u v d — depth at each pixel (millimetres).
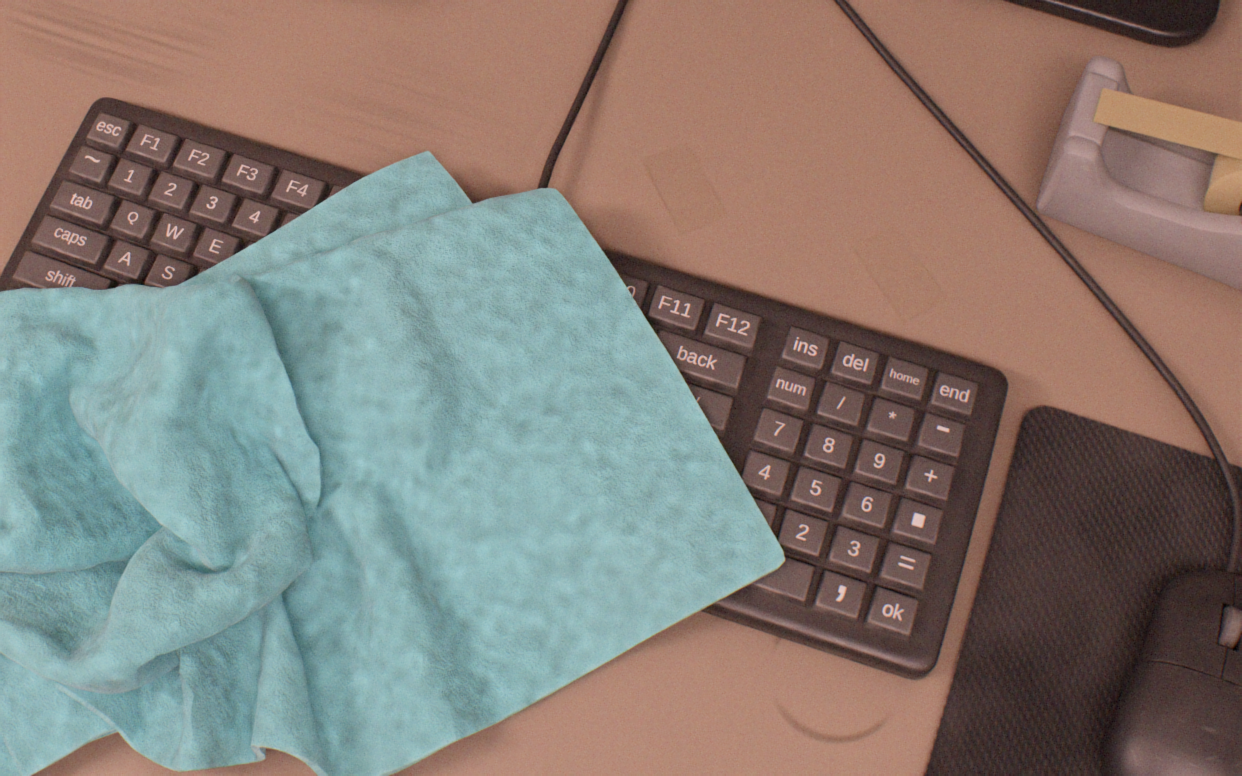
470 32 777
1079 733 566
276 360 630
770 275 690
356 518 627
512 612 618
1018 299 670
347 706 605
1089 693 574
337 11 793
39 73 793
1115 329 657
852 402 629
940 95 729
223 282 689
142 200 723
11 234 744
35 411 654
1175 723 530
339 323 656
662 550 607
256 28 793
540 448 630
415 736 584
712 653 605
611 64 758
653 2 775
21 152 768
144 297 658
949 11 754
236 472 631
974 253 684
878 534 607
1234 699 529
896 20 754
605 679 605
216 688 594
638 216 713
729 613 602
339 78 771
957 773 565
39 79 791
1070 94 722
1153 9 728
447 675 596
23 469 632
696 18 767
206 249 702
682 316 658
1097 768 558
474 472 633
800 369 645
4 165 765
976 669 585
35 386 655
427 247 666
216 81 778
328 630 624
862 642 587
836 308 678
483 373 648
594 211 717
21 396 649
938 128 720
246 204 710
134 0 811
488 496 628
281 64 779
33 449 644
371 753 590
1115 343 653
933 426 620
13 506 619
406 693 592
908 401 631
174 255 709
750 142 727
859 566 596
